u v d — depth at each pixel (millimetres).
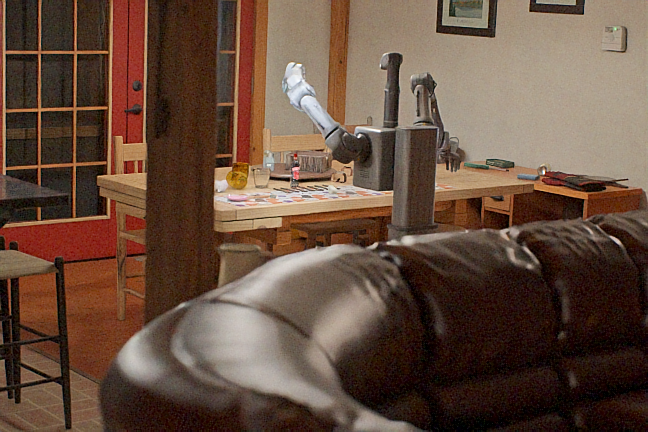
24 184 4978
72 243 8037
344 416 2219
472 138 8130
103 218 8132
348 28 8954
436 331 3457
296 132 8940
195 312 2804
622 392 3915
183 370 2383
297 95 5371
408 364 3362
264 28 8623
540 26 7636
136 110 8085
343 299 3192
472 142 8132
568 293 3767
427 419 3410
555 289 3775
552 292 3728
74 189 7995
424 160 5312
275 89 8777
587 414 3770
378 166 5329
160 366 2410
